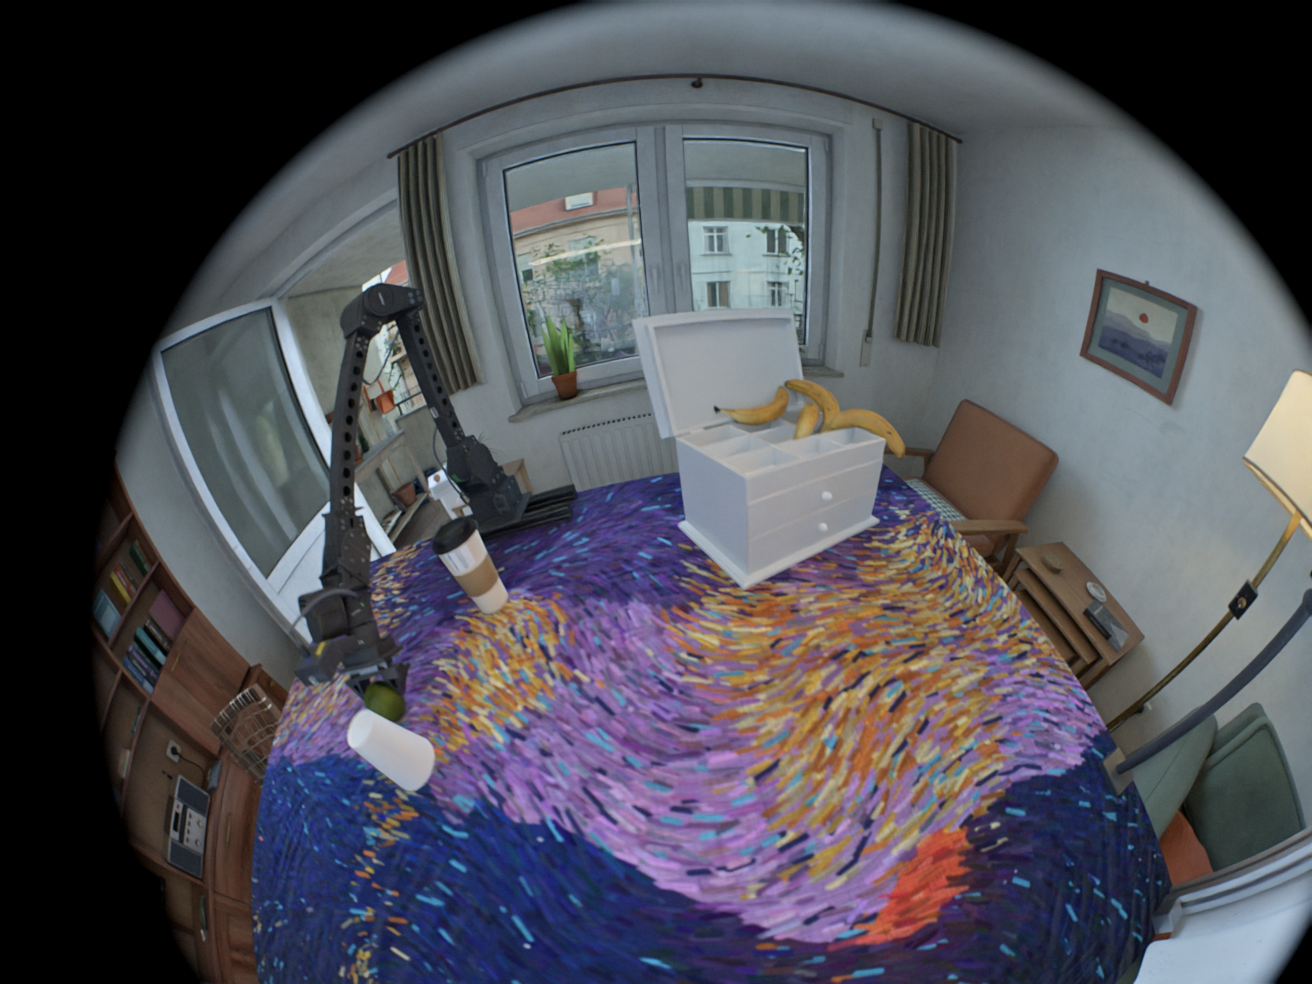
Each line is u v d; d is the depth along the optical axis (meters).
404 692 0.406
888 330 1.387
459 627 0.529
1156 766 0.486
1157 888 0.179
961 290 1.114
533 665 0.477
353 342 0.211
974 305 1.100
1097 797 0.301
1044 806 0.314
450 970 0.197
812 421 0.527
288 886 0.166
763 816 0.348
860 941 0.254
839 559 0.606
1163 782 0.419
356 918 0.194
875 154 0.584
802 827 0.339
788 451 0.532
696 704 0.438
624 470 1.623
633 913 0.279
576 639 0.507
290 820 0.244
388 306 0.226
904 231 0.893
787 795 0.362
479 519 0.661
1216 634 0.343
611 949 0.252
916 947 0.240
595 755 0.393
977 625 0.504
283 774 0.293
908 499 0.745
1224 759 0.338
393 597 0.595
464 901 0.260
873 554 0.615
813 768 0.381
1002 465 1.181
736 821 0.346
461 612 0.553
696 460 0.522
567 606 0.551
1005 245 0.716
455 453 0.519
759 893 0.295
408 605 0.574
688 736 0.410
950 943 0.235
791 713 0.426
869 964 0.236
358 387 0.256
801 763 0.385
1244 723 0.305
